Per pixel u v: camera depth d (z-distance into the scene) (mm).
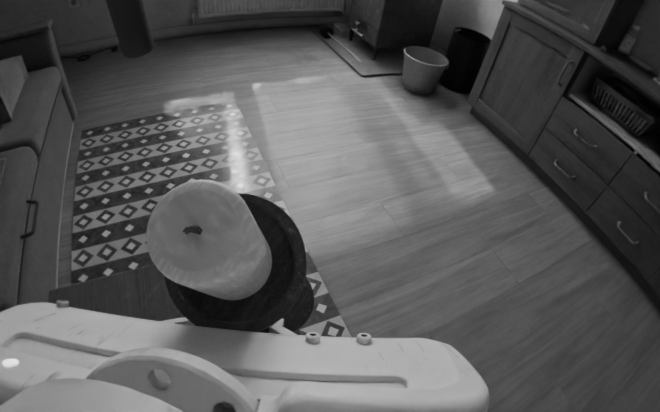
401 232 1417
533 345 1121
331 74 2281
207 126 1730
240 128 1747
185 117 1765
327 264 1270
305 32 2780
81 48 2201
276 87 2079
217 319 163
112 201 1325
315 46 2587
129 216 1287
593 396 989
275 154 1648
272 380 109
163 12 2324
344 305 1166
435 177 1682
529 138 1770
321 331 1086
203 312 164
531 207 1631
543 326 1177
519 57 1690
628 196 1317
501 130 1937
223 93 1972
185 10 2389
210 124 1744
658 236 1212
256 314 165
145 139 1610
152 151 1557
